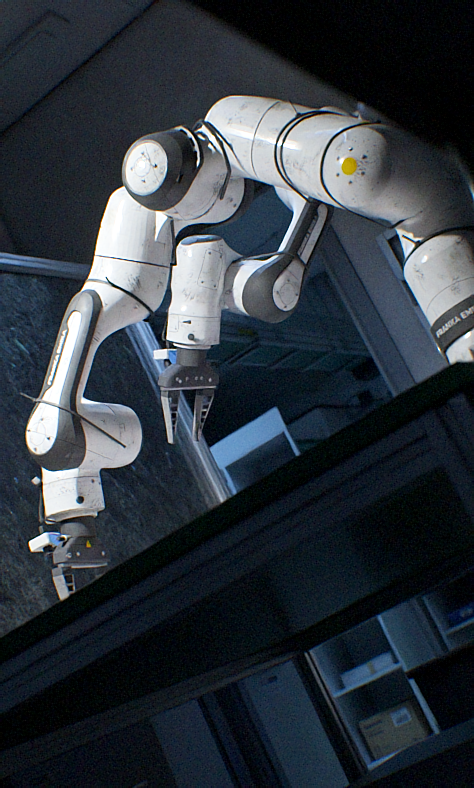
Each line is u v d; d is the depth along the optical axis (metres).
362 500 0.902
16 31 4.007
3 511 2.415
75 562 1.753
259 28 0.373
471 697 3.063
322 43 0.402
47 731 2.092
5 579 2.320
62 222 4.388
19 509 2.455
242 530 0.958
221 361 5.790
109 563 2.590
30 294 2.891
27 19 3.976
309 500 0.926
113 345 3.062
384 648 7.138
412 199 1.443
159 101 4.188
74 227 4.361
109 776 2.484
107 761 2.502
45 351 2.816
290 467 0.923
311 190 1.530
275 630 2.357
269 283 1.931
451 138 0.521
